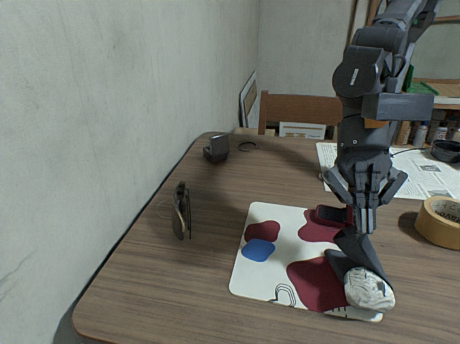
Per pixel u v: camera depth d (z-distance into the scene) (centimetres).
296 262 54.4
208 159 86.9
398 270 53.2
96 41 50.2
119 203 62.5
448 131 235.6
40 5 38.9
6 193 36.6
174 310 46.5
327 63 251.6
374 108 36.5
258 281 50.8
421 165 85.1
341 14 232.7
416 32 64.6
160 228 62.6
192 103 102.0
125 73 59.9
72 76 45.6
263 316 45.7
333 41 242.9
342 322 44.8
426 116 35.9
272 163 86.7
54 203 44.6
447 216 63.9
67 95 45.0
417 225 62.1
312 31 242.4
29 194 40.0
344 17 233.3
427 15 61.8
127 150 63.4
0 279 37.3
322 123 123.0
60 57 42.8
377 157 46.5
